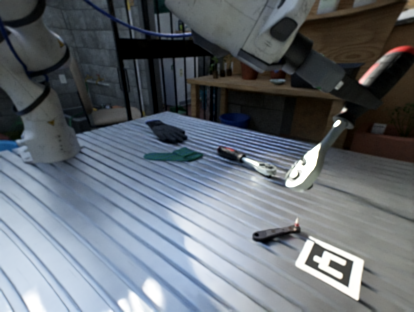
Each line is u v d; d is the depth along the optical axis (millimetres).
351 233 513
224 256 457
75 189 666
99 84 3445
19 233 520
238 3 302
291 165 805
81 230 521
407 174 747
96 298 385
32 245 488
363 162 814
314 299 383
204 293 388
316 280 412
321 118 1701
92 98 3719
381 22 1363
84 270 438
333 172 752
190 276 422
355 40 1435
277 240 499
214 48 385
